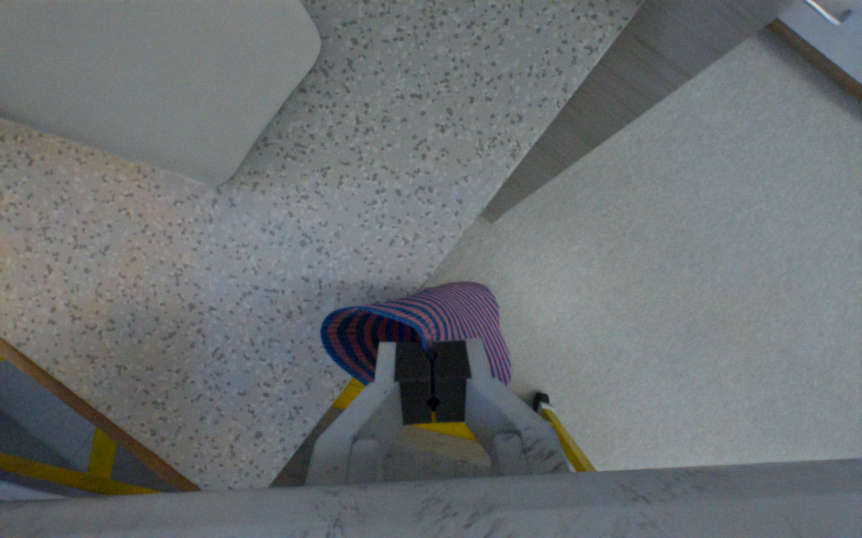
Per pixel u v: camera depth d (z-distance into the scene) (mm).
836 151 1050
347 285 190
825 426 1084
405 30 184
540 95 184
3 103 92
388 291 190
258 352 193
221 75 143
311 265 190
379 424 89
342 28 185
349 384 888
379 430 90
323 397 193
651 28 207
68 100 103
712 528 57
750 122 1052
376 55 185
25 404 1135
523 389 1099
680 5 186
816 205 1058
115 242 192
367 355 149
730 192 1061
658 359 1087
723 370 1084
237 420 195
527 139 185
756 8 165
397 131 186
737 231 1066
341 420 84
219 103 151
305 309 191
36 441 1111
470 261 1086
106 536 57
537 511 59
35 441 1109
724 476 64
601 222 1073
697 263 1072
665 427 1095
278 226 190
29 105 96
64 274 193
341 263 190
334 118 187
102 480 417
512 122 185
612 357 1089
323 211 189
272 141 188
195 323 193
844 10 836
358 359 142
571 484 63
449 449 816
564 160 418
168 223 191
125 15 102
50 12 89
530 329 1091
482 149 186
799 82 1044
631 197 1068
